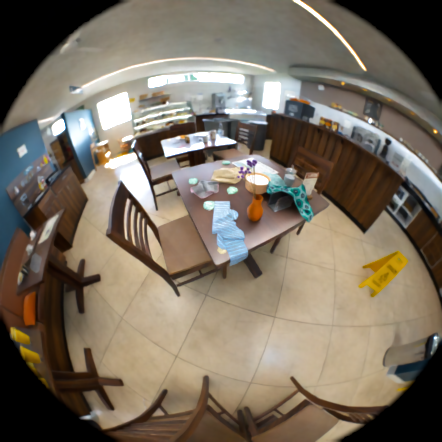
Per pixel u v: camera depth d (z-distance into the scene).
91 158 2.750
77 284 0.840
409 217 1.352
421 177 0.854
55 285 0.663
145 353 0.663
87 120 2.187
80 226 1.514
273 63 2.155
